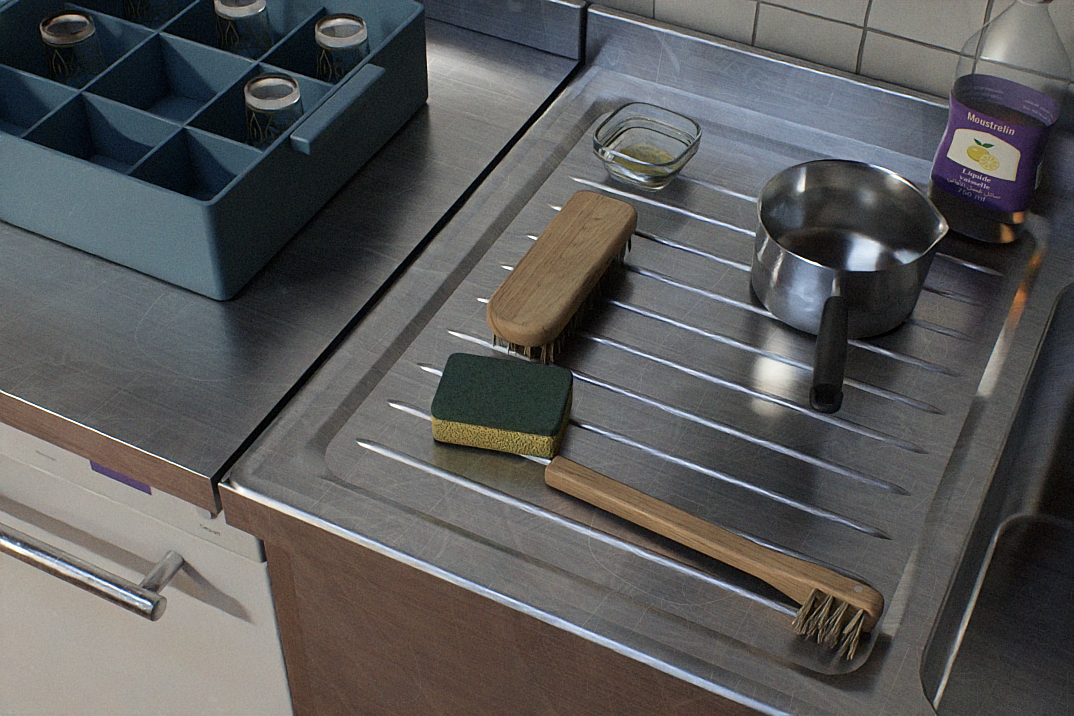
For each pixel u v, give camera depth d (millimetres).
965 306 1202
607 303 1198
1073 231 1264
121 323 1161
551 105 1385
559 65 1435
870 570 1006
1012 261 1244
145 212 1148
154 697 1459
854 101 1328
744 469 1071
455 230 1250
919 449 1086
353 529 1015
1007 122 1171
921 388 1134
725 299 1201
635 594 989
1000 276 1230
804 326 1167
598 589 984
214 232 1130
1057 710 1250
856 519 1039
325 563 1048
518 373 1090
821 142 1352
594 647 959
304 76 1291
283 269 1211
